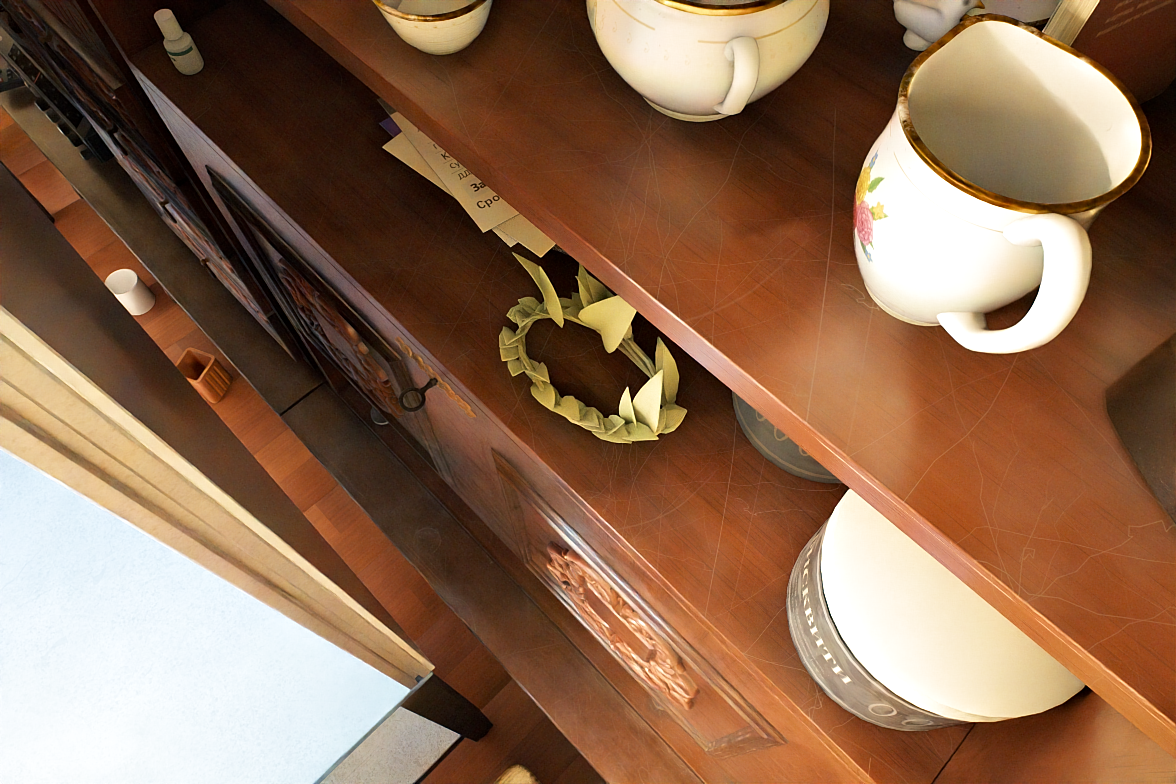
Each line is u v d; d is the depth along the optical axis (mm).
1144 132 233
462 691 1644
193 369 1928
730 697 572
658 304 307
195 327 2045
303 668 898
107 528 972
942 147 294
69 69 1033
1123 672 245
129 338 656
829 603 407
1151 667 245
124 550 959
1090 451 279
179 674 894
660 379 499
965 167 298
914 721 424
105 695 884
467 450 749
